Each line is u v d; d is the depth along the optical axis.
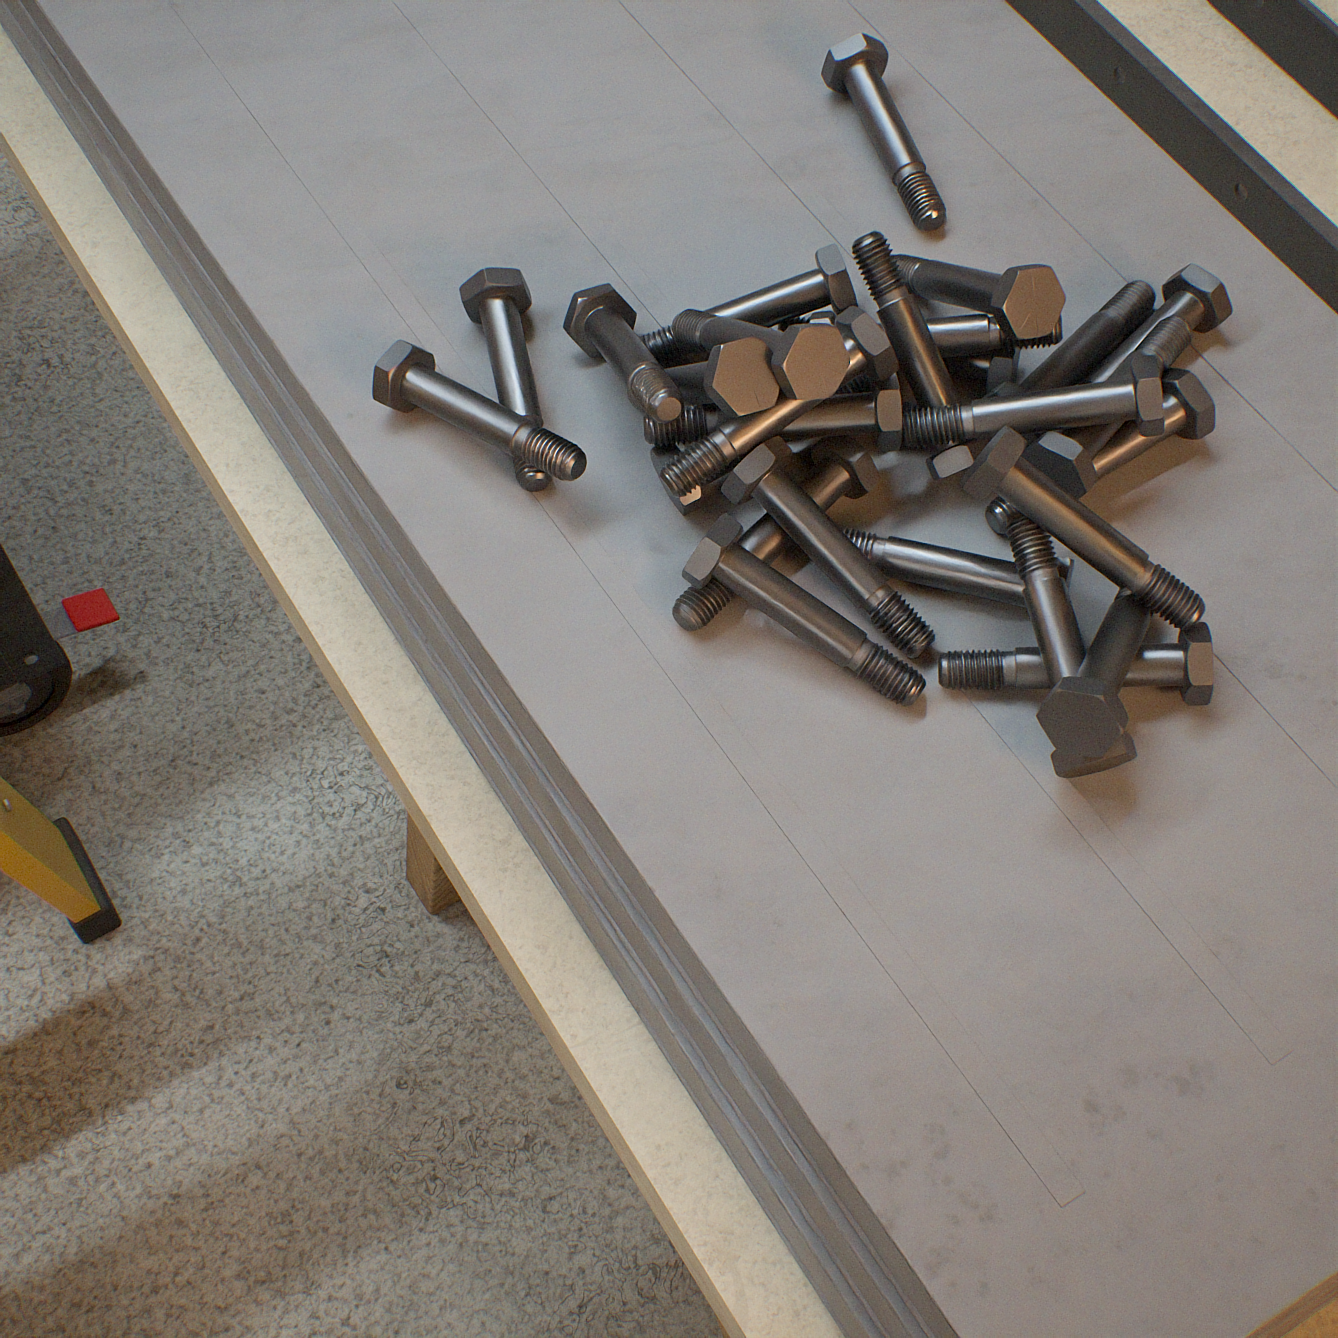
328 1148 1.419
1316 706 0.594
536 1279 1.370
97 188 0.835
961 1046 0.543
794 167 0.708
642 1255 1.376
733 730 0.594
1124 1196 0.522
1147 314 0.671
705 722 0.596
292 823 1.550
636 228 0.696
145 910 1.516
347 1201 1.400
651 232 0.695
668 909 0.566
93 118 0.777
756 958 0.558
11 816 1.258
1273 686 0.597
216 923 1.509
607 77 0.734
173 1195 1.405
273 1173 1.411
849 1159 0.529
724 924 0.563
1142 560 0.577
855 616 0.614
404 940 1.498
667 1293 1.363
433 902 1.458
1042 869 0.570
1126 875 0.567
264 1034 1.464
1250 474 0.637
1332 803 0.578
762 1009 0.550
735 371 0.585
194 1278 1.376
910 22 0.745
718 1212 0.613
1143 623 0.581
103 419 1.755
